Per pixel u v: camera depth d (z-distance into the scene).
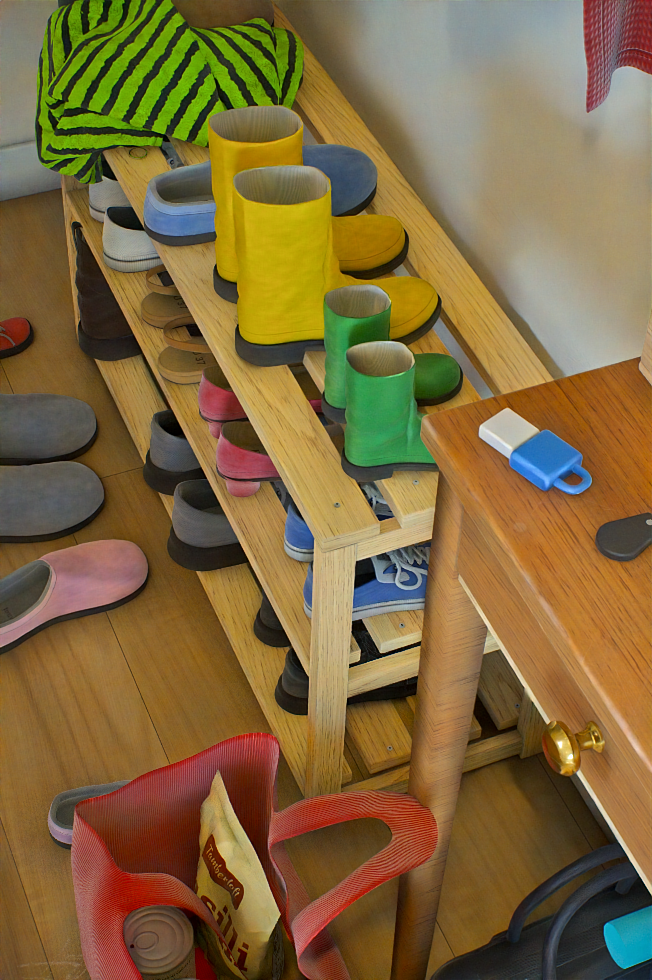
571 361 1.627
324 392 1.584
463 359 1.876
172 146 2.101
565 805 1.854
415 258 1.753
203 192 1.788
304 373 1.909
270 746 1.582
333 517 1.499
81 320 2.217
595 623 0.998
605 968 1.500
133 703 1.931
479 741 1.909
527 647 1.097
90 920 1.482
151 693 1.942
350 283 1.629
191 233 1.743
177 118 1.845
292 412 1.590
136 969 1.405
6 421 2.147
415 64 1.786
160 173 1.841
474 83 1.664
